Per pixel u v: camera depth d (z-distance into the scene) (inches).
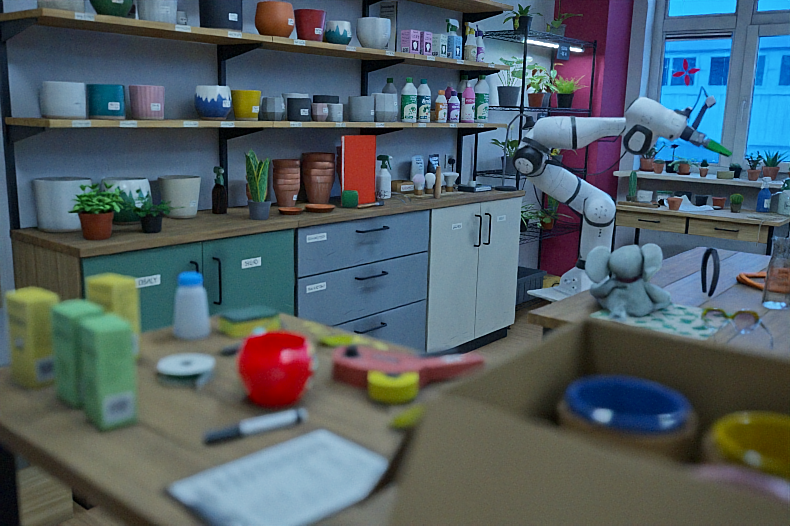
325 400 40.82
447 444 23.21
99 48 103.42
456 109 154.01
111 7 93.83
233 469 32.49
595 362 33.89
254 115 112.18
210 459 33.64
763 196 175.06
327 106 126.65
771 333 75.60
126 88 107.44
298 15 120.00
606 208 102.18
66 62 100.14
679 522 19.00
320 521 28.82
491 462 22.23
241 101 110.78
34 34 96.38
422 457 23.50
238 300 106.23
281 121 116.47
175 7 100.48
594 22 193.56
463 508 22.16
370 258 127.68
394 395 40.22
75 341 38.14
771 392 29.47
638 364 32.66
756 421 28.41
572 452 21.08
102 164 106.31
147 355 47.39
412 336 140.71
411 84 141.37
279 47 119.89
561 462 21.14
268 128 129.14
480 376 26.67
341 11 138.64
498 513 21.55
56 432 35.98
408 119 141.79
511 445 22.10
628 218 181.53
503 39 183.01
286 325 54.75
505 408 28.67
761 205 175.61
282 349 38.66
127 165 109.37
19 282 97.85
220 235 101.45
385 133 143.65
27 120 90.15
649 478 19.76
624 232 212.66
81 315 38.16
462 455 22.81
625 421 27.78
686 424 28.90
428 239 140.13
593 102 196.77
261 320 52.61
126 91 107.51
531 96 181.20
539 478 21.30
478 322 158.75
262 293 109.60
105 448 34.45
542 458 21.47
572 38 198.02
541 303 204.77
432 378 43.58
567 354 32.85
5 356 99.62
